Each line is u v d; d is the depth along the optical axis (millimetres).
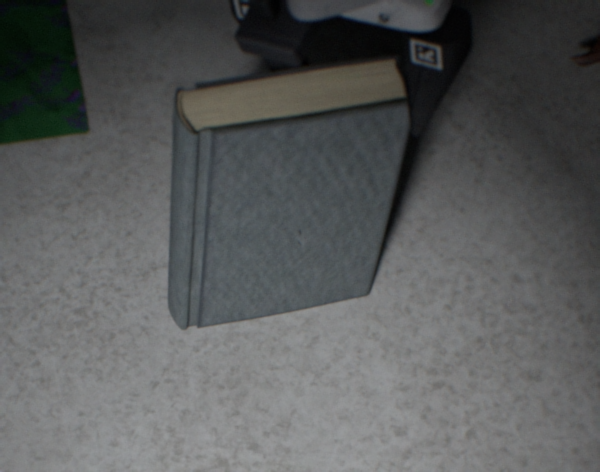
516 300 978
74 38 1072
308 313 963
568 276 991
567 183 1031
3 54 1059
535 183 1029
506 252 997
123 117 1036
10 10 1082
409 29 683
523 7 1118
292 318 960
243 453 911
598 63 1094
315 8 618
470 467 915
